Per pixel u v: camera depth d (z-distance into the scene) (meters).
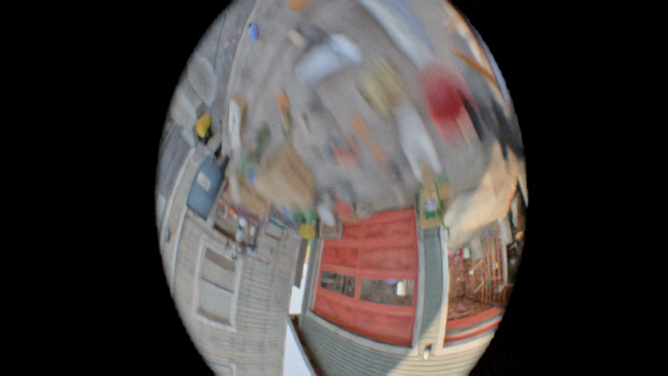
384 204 2.279
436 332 0.900
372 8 0.088
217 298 1.174
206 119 0.934
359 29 0.141
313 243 3.287
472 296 2.703
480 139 0.078
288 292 2.685
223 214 1.668
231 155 0.466
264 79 0.228
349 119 0.318
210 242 1.301
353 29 0.142
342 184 0.568
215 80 0.609
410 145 0.212
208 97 0.736
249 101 0.274
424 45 0.106
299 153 0.453
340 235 2.608
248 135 0.392
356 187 0.566
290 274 2.875
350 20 0.128
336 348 1.660
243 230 1.517
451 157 0.303
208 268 1.194
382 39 0.147
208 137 1.201
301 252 3.281
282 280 2.628
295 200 0.495
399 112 0.272
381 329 1.534
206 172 1.065
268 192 0.490
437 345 0.769
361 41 0.160
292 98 0.281
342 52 0.167
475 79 0.344
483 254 2.337
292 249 3.093
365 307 1.891
